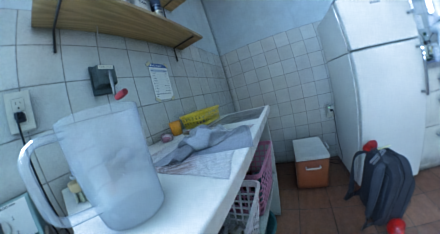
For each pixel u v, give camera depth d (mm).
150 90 682
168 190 199
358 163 759
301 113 1364
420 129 424
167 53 836
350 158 891
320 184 968
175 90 849
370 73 569
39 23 243
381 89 550
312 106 1288
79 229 127
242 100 1657
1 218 113
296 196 1003
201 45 1280
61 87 336
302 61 1225
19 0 179
